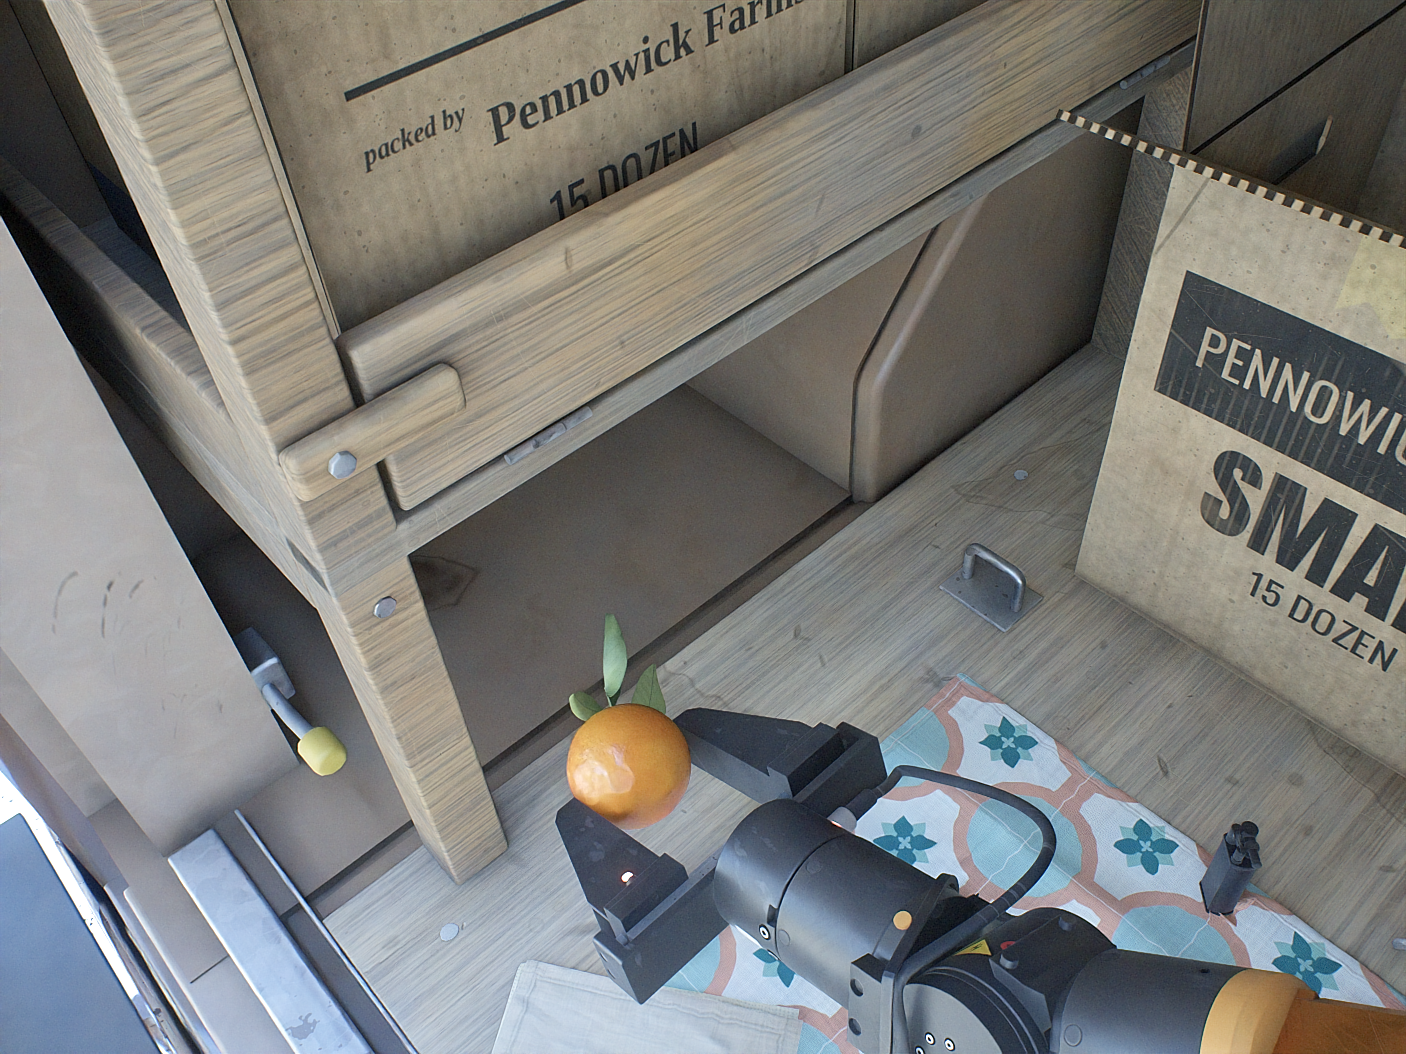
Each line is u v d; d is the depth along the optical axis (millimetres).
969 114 684
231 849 780
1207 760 771
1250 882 713
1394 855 719
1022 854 729
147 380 608
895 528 926
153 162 386
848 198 647
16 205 642
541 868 745
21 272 531
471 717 841
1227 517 749
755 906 466
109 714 689
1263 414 688
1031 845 732
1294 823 737
